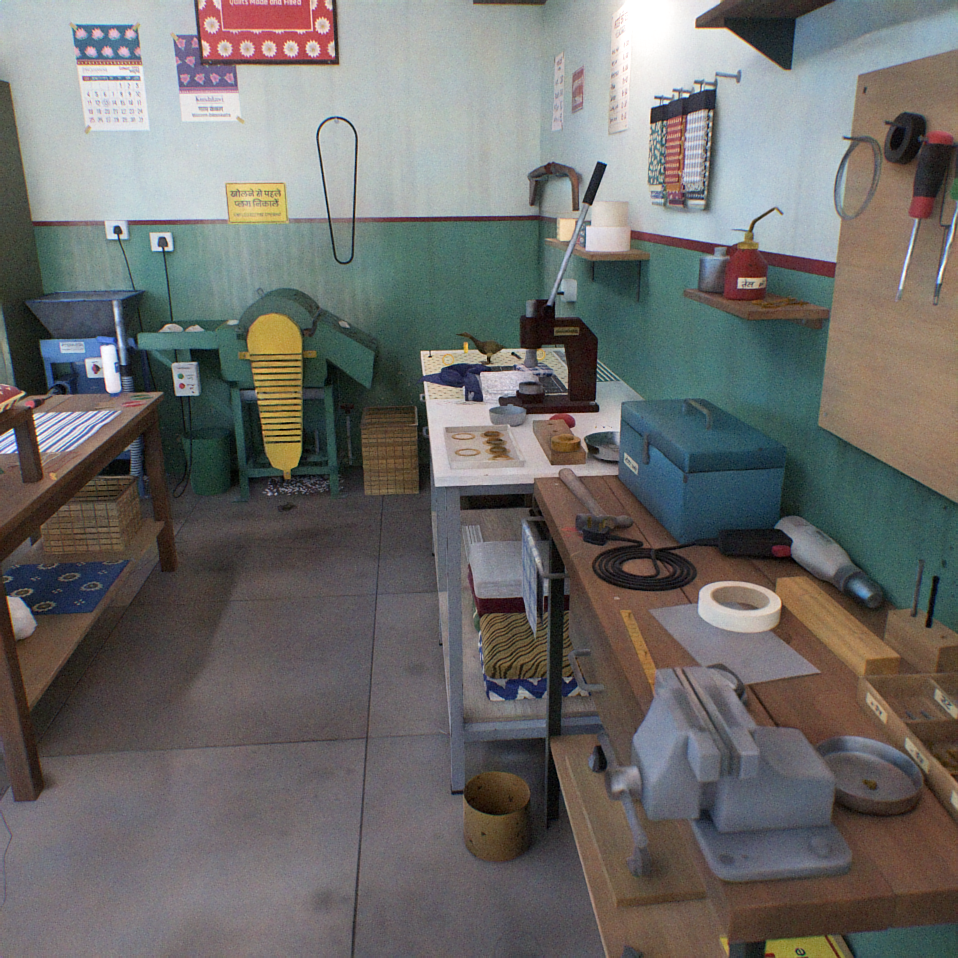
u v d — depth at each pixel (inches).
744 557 56.66
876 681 40.15
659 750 31.25
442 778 88.50
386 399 186.24
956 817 32.74
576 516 61.39
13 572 116.73
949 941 45.98
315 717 99.02
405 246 176.72
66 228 170.32
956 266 42.46
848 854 30.51
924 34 45.43
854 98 52.64
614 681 46.12
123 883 75.36
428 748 93.30
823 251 57.21
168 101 164.85
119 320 158.56
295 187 171.49
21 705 83.19
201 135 167.16
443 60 166.60
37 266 170.93
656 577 53.85
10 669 81.22
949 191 39.71
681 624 47.84
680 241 86.77
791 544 54.89
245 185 170.46
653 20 93.35
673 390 90.78
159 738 95.46
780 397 64.61
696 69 80.40
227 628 119.57
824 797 31.35
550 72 157.87
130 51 161.63
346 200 173.04
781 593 50.34
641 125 99.41
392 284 178.86
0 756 92.64
